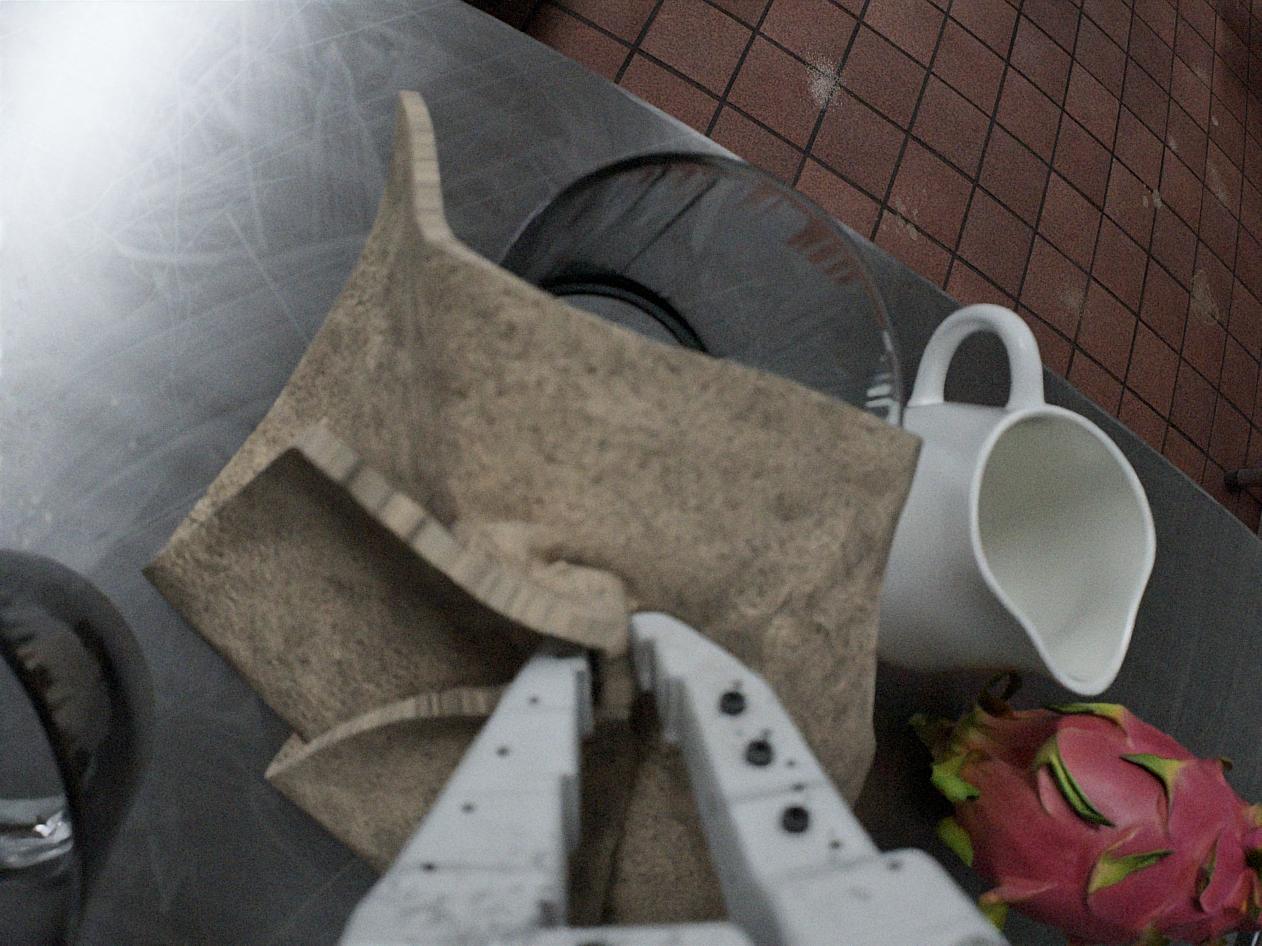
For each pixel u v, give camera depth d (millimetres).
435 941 76
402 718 150
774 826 96
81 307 190
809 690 158
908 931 70
